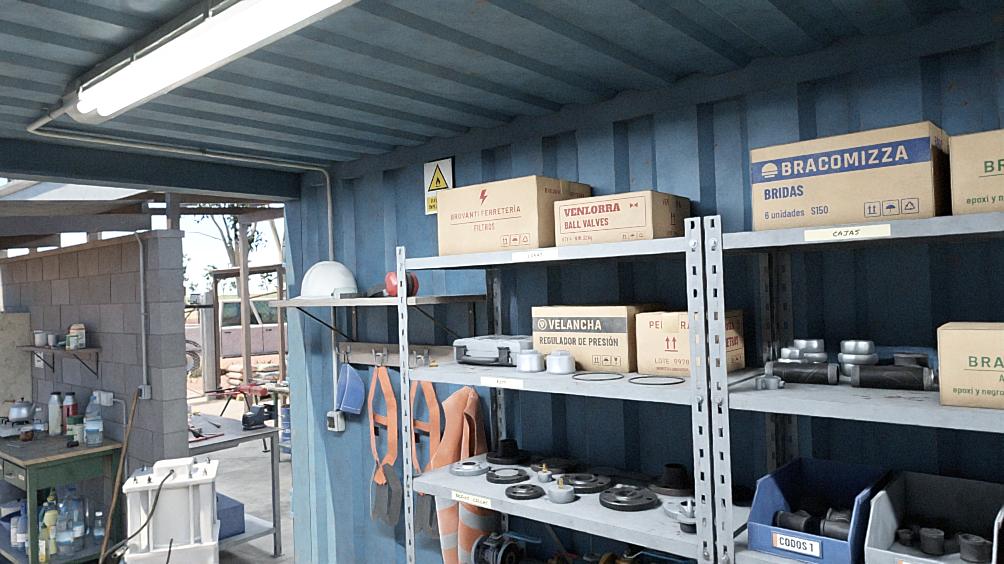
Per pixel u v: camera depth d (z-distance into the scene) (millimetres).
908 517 1557
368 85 1929
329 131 2439
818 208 1475
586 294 2220
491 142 2474
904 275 1636
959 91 1591
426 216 2701
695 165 1974
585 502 1826
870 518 1343
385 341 2871
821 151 1470
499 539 2275
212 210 8741
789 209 1516
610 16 1479
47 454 4261
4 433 4788
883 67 1659
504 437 2446
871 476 1613
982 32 1530
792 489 1669
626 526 1635
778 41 1672
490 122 2390
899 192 1372
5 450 4421
